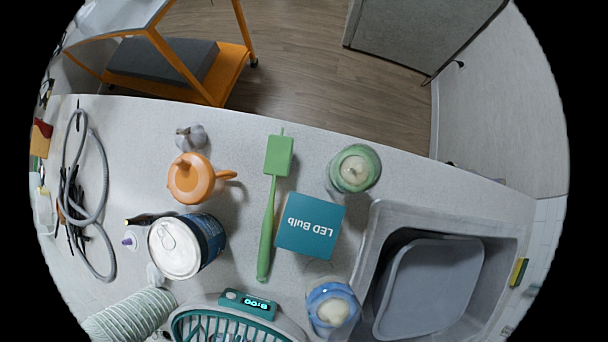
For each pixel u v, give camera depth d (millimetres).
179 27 1417
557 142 238
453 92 1068
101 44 1041
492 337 264
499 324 281
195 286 338
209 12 1433
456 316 397
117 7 408
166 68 1021
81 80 973
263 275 329
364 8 942
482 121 778
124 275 334
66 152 366
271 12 1424
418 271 521
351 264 347
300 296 340
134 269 337
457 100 1022
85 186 356
